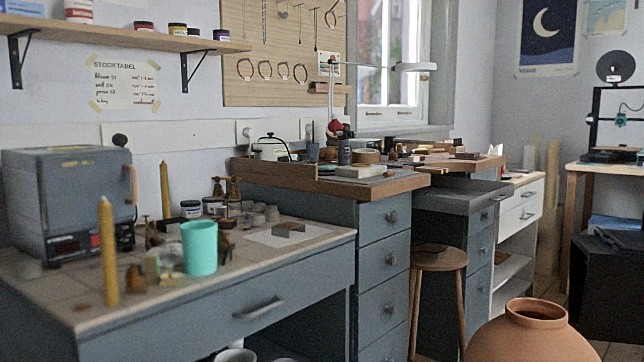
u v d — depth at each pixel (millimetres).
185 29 1326
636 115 2986
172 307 862
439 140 2910
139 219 1424
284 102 1832
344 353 1349
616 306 2183
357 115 2217
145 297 829
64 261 1027
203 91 1557
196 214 1421
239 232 1261
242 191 1609
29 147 1105
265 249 1108
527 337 1406
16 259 1041
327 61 1871
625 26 2964
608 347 2196
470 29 3145
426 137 2773
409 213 1517
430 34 2985
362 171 1383
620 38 2990
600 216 2860
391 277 1477
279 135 1795
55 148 1043
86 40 1200
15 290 902
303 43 1882
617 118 2747
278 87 1799
